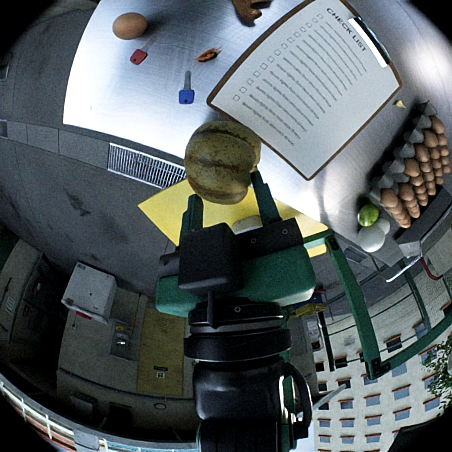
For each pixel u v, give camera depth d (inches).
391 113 6.33
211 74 6.15
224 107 7.44
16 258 52.24
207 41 4.68
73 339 58.05
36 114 18.46
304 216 19.45
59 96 19.27
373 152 8.96
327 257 83.67
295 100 7.04
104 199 49.35
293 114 7.66
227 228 3.57
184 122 8.02
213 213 18.56
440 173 6.63
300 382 2.30
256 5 2.87
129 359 73.89
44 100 16.98
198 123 8.15
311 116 7.64
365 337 8.61
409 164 7.60
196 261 3.29
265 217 4.97
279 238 3.82
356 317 10.41
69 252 74.02
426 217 12.42
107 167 41.26
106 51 3.67
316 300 105.00
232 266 3.09
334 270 97.58
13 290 38.03
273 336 2.68
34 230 57.55
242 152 5.22
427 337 4.41
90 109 6.09
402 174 8.96
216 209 18.16
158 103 6.99
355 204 12.79
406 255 19.65
